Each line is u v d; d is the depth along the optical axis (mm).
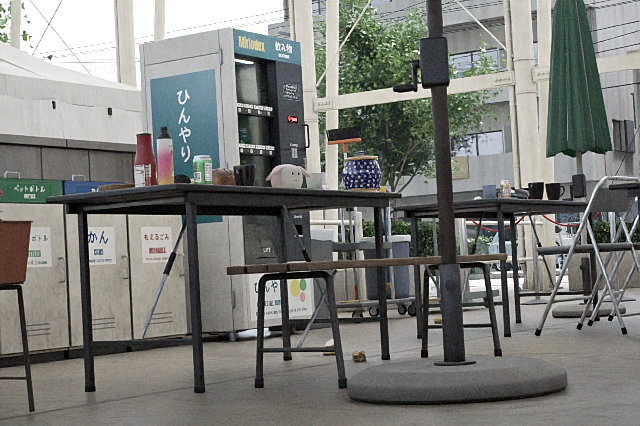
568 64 8126
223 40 7404
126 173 8036
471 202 6377
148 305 7008
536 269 10754
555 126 8133
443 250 3816
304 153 7951
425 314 5301
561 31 8179
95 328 6644
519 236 15266
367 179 5257
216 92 7429
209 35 7461
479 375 3532
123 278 6847
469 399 3487
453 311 3794
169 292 7165
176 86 7593
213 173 4879
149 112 7707
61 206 6499
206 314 7455
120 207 4751
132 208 4807
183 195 4297
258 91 7849
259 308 4311
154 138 7683
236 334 8203
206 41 7473
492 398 3494
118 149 7965
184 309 7266
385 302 5305
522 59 15180
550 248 6340
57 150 7538
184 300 7271
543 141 15548
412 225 6694
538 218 15093
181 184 4178
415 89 3813
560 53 8164
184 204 5001
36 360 6319
